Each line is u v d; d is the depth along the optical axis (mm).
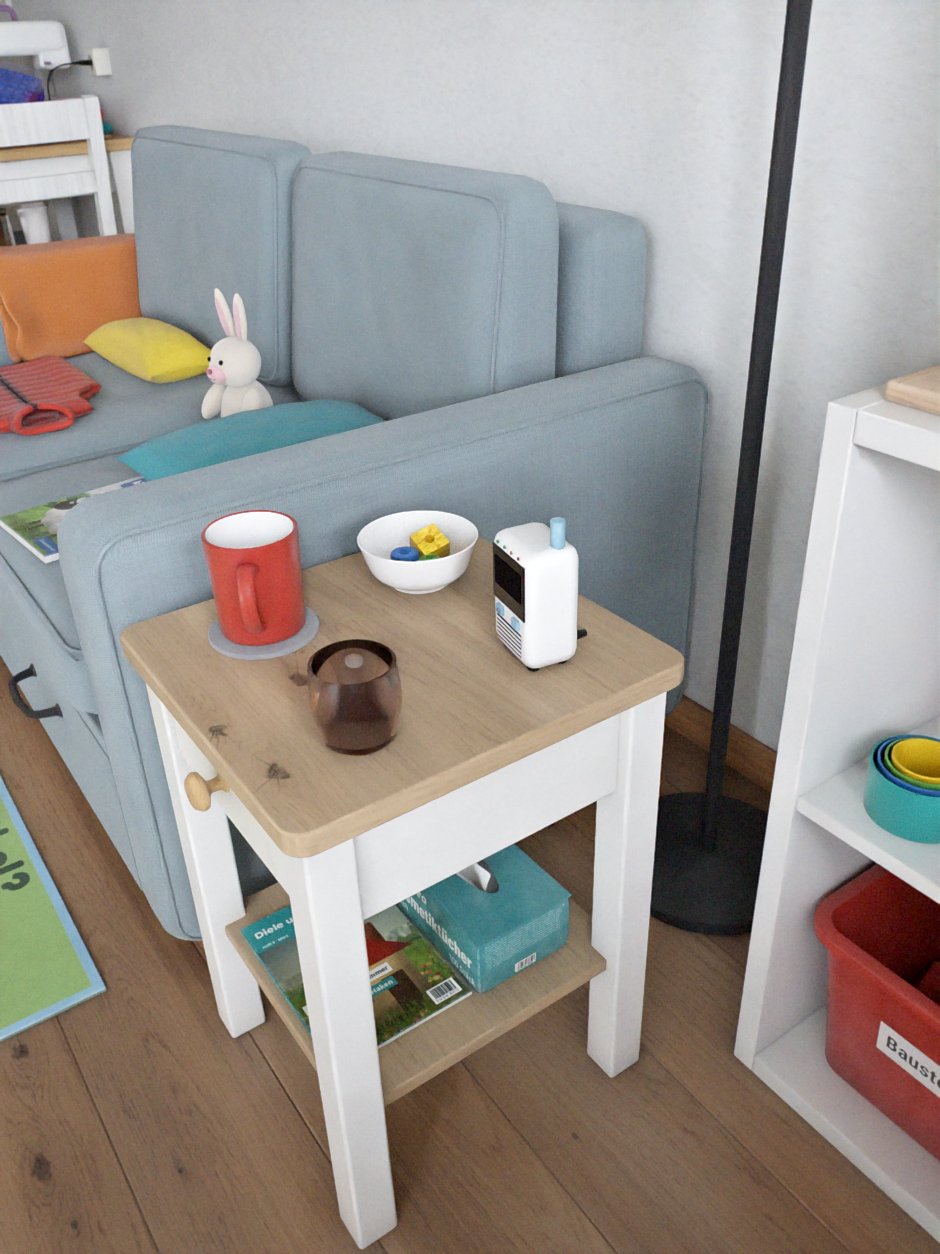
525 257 1277
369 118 1881
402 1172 1041
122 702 1051
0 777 1611
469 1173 1038
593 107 1421
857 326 1189
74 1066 1162
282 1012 1008
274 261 1770
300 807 730
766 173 1226
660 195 1371
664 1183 1022
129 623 1009
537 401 1236
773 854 986
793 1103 1082
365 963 814
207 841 1049
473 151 1664
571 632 858
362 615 965
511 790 853
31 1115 1111
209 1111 1108
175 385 1940
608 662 880
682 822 1447
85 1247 988
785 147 957
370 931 1086
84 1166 1058
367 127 1895
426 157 1774
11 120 2549
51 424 1724
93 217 3386
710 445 1436
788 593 1402
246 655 902
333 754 782
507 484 1206
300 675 879
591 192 1474
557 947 1060
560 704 829
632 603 1420
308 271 1626
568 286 1362
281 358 1835
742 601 1197
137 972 1275
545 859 1421
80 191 2734
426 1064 951
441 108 1698
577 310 1366
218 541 920
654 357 1377
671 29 1274
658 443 1327
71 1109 1115
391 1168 1045
